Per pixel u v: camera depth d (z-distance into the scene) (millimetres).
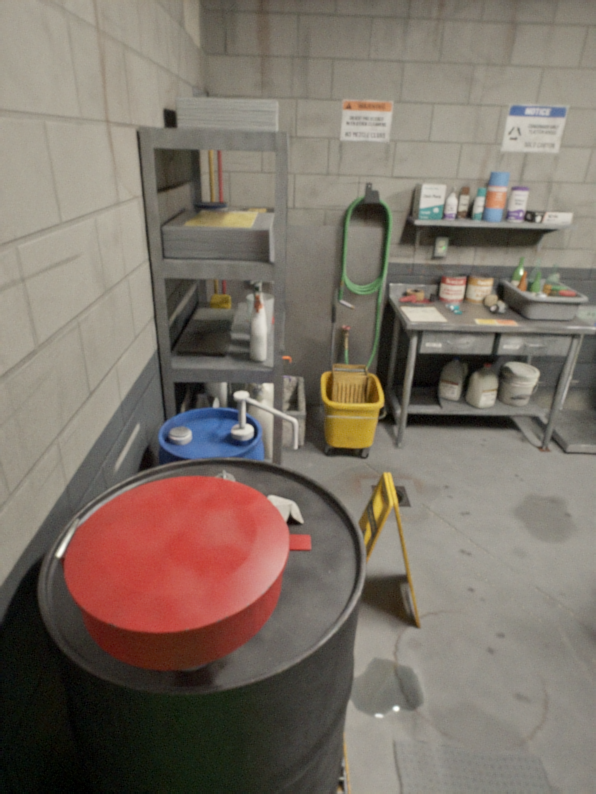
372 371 3779
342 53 2899
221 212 2113
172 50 2042
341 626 797
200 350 2033
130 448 1603
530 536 2655
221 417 1872
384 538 2608
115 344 1441
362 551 939
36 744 1023
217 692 695
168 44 1975
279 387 1976
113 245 1407
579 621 2184
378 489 2079
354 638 933
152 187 1651
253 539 670
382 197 3243
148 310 1775
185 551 644
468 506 2862
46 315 1025
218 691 695
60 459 1104
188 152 2406
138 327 1660
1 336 865
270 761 817
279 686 742
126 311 1533
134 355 1624
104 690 727
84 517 1022
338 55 2903
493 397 3481
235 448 1689
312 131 3073
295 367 3757
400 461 3250
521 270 3295
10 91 876
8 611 907
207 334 2202
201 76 2704
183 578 606
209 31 2846
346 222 3187
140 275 1670
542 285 3422
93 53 1236
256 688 721
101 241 1316
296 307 3555
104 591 590
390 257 3411
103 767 851
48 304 1032
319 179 3192
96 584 599
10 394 897
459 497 2934
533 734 1755
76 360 1176
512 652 2039
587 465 3274
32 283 966
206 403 2129
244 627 612
